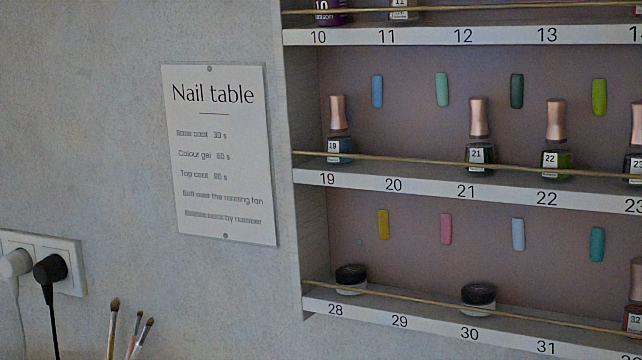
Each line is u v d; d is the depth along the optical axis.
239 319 1.079
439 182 0.803
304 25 0.881
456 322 0.833
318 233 0.942
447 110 0.850
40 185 1.214
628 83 0.755
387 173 0.840
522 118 0.812
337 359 1.013
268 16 0.947
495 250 0.860
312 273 0.938
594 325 0.807
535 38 0.724
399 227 0.911
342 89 0.907
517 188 0.764
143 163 1.100
